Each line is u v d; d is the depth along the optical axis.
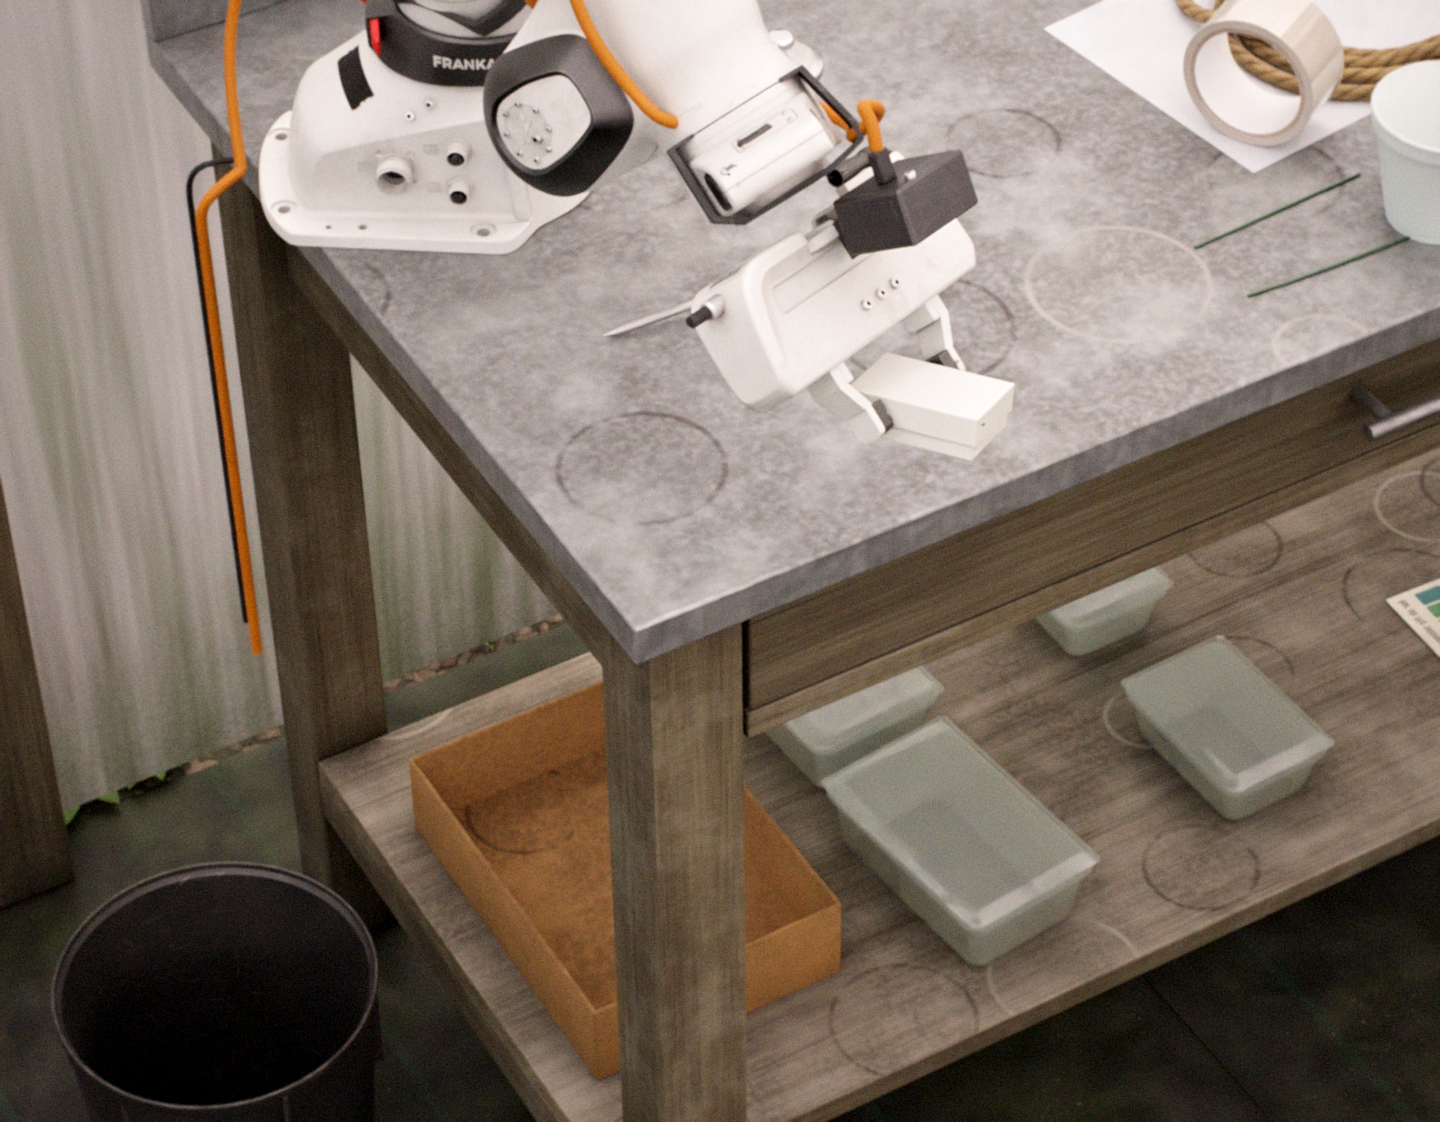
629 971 2.504
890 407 2.085
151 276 2.962
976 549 2.365
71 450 3.025
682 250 2.434
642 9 2.049
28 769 3.123
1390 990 3.124
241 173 2.478
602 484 2.267
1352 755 3.016
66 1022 2.796
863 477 2.269
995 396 2.093
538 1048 2.803
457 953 2.872
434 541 3.300
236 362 3.060
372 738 3.045
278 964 2.932
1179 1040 3.087
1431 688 3.071
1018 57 2.587
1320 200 2.465
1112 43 2.598
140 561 3.136
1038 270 2.414
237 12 2.470
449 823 2.882
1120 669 3.091
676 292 2.402
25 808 3.148
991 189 2.478
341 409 2.813
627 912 2.465
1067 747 3.026
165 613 3.186
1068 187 2.478
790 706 2.363
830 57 2.589
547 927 2.885
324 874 3.131
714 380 2.338
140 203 2.913
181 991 2.940
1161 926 2.885
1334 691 3.070
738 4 2.062
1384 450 2.526
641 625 2.177
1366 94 2.539
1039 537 2.391
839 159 2.066
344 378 2.796
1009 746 3.028
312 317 2.744
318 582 2.909
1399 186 2.405
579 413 2.316
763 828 2.883
